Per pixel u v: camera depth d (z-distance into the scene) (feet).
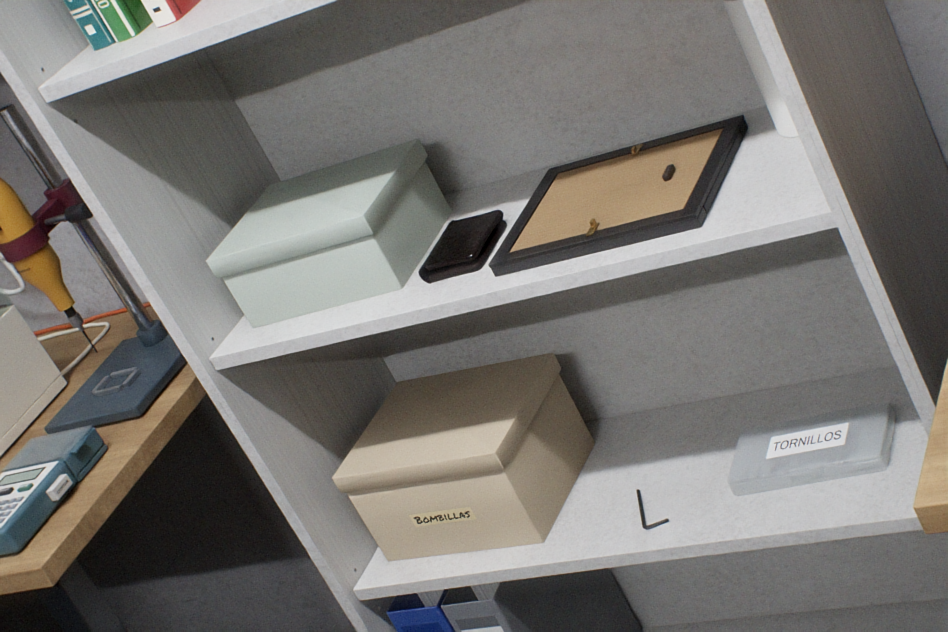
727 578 7.442
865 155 5.281
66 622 6.159
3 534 5.985
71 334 7.835
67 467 6.279
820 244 6.320
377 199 6.110
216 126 6.761
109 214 6.150
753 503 6.161
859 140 5.260
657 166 5.905
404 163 6.326
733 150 5.803
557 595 7.158
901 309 5.283
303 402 6.883
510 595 6.823
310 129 6.841
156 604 9.038
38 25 6.045
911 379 5.341
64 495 6.240
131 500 8.626
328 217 6.151
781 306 6.536
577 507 6.666
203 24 5.637
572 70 6.265
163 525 8.651
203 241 6.556
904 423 6.167
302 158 6.940
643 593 7.675
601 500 6.630
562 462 6.772
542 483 6.621
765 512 6.082
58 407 7.104
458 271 6.008
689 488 6.426
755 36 5.556
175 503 8.522
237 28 5.524
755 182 5.560
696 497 6.355
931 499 3.982
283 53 6.676
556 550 6.477
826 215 5.157
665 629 7.713
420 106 6.591
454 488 6.570
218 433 8.122
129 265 6.248
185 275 6.429
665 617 7.712
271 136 6.931
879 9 5.686
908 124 5.719
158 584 8.937
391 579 6.842
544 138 6.475
